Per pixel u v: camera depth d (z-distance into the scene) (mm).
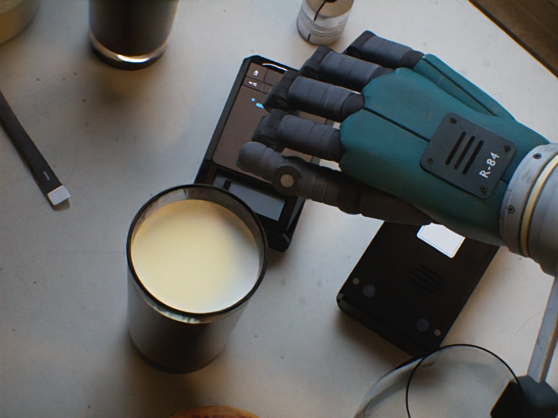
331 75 858
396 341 987
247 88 1021
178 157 1026
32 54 1040
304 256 1012
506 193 803
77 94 1034
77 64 1042
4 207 997
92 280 987
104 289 986
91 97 1034
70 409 954
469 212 812
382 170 820
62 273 986
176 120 1036
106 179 1014
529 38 1092
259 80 1025
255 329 989
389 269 987
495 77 1080
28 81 1033
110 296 985
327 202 848
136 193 1013
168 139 1030
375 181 824
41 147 1016
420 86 828
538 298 1023
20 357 962
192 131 1035
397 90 827
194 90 1046
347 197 842
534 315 1018
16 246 989
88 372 964
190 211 891
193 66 1053
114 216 1005
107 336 975
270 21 1073
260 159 850
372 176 823
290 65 1063
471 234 824
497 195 808
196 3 1071
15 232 992
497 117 830
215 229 889
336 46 1073
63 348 968
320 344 991
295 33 1072
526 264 1031
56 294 980
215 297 874
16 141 1009
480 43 1089
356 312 985
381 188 826
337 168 1038
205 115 1040
